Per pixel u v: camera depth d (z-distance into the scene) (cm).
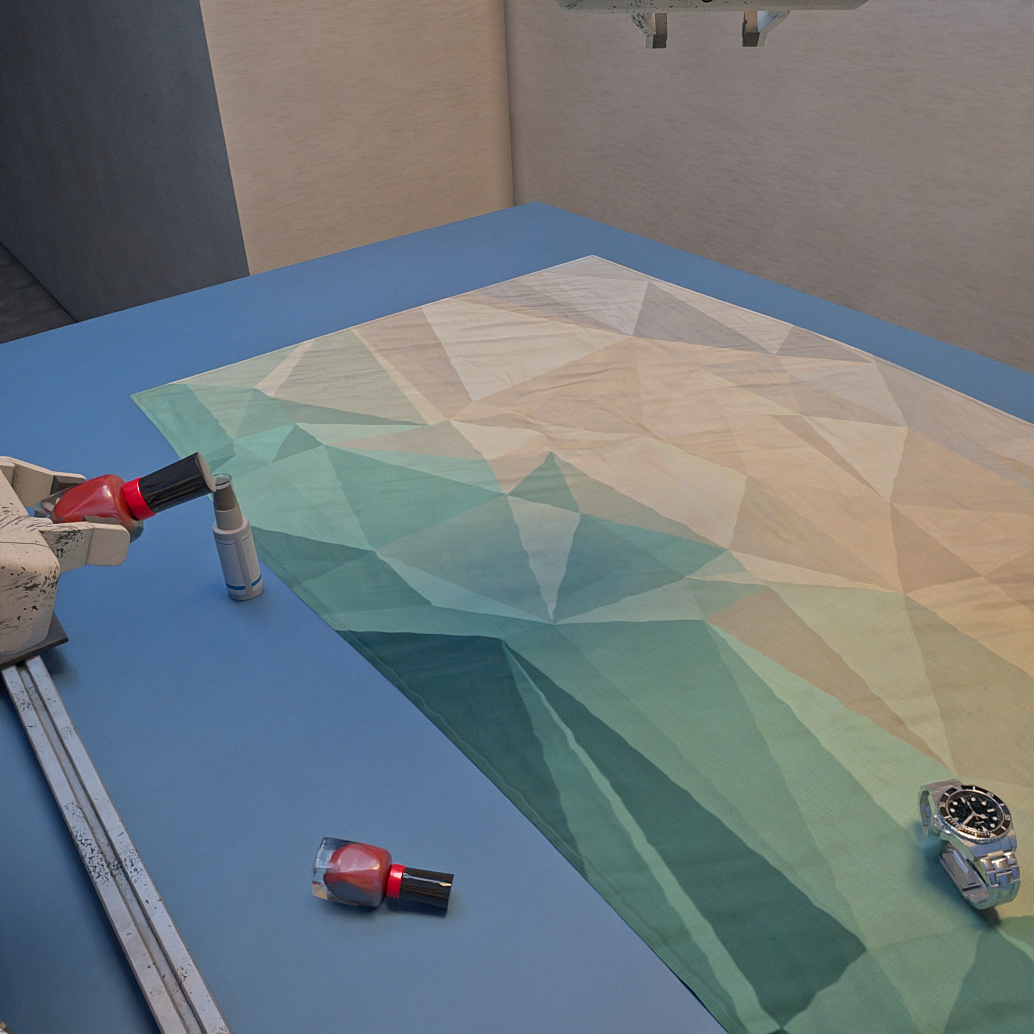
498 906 60.1
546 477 100.8
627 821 64.9
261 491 101.3
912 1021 52.6
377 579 88.0
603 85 181.4
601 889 60.7
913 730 70.1
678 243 180.3
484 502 97.5
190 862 63.8
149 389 122.6
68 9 227.7
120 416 117.1
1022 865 59.6
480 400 115.2
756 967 55.8
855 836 62.9
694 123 167.0
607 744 70.6
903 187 139.5
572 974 56.2
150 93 200.3
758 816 64.6
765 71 151.5
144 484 46.7
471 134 204.1
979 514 91.7
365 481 101.9
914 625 79.4
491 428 109.7
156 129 204.9
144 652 81.3
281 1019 54.6
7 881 63.0
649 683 75.5
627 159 183.3
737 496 95.8
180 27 174.8
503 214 174.7
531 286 144.9
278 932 59.3
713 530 91.7
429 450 106.5
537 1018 54.1
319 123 184.7
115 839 61.7
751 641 78.8
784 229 159.5
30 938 59.4
